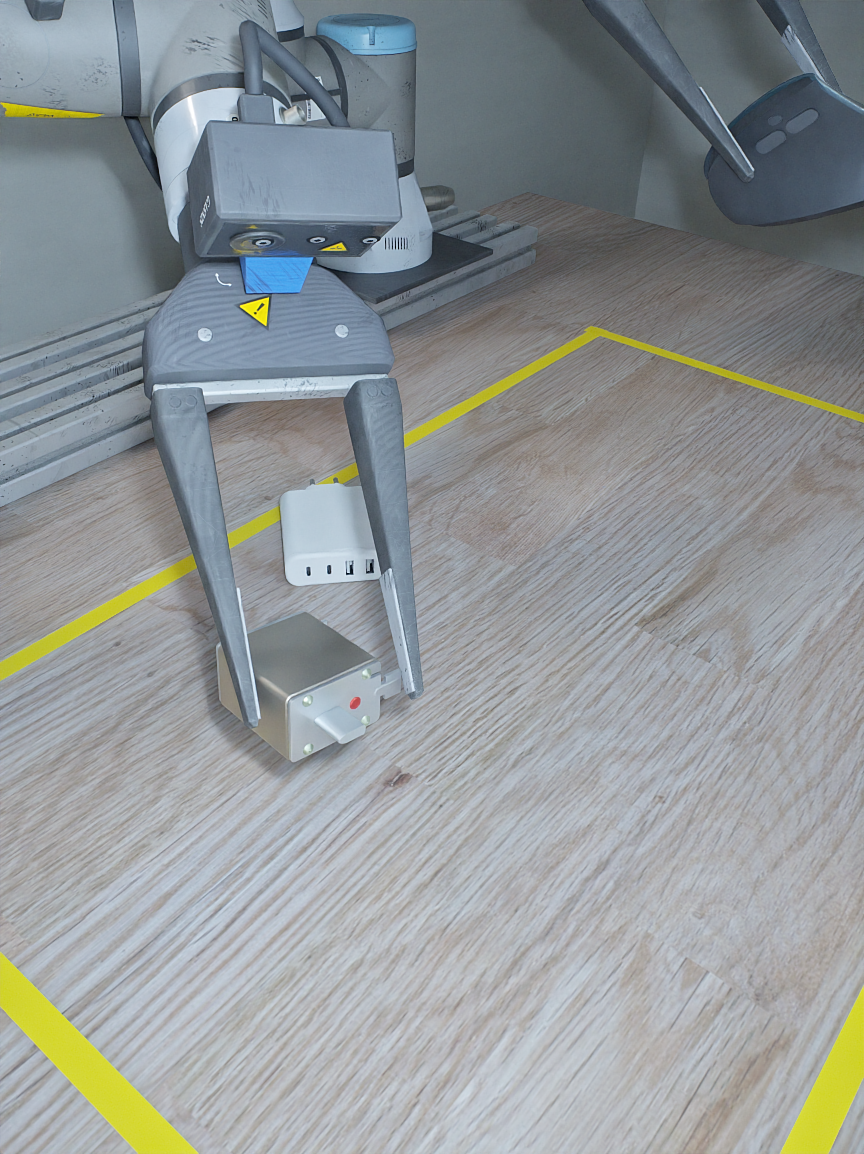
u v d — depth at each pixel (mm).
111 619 594
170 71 408
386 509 398
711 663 574
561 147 1918
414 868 457
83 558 642
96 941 423
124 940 424
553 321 971
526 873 456
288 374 402
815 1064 388
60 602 606
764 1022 401
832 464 761
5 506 689
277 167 326
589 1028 397
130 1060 383
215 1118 367
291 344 397
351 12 1355
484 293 1025
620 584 633
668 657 578
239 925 431
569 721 534
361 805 485
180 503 378
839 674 569
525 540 670
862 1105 376
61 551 648
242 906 439
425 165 1611
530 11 1671
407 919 435
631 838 473
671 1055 389
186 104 402
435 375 869
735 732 531
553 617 605
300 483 721
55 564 636
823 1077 384
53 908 436
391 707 540
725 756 517
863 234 1994
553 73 1797
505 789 495
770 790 499
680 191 2189
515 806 487
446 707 541
